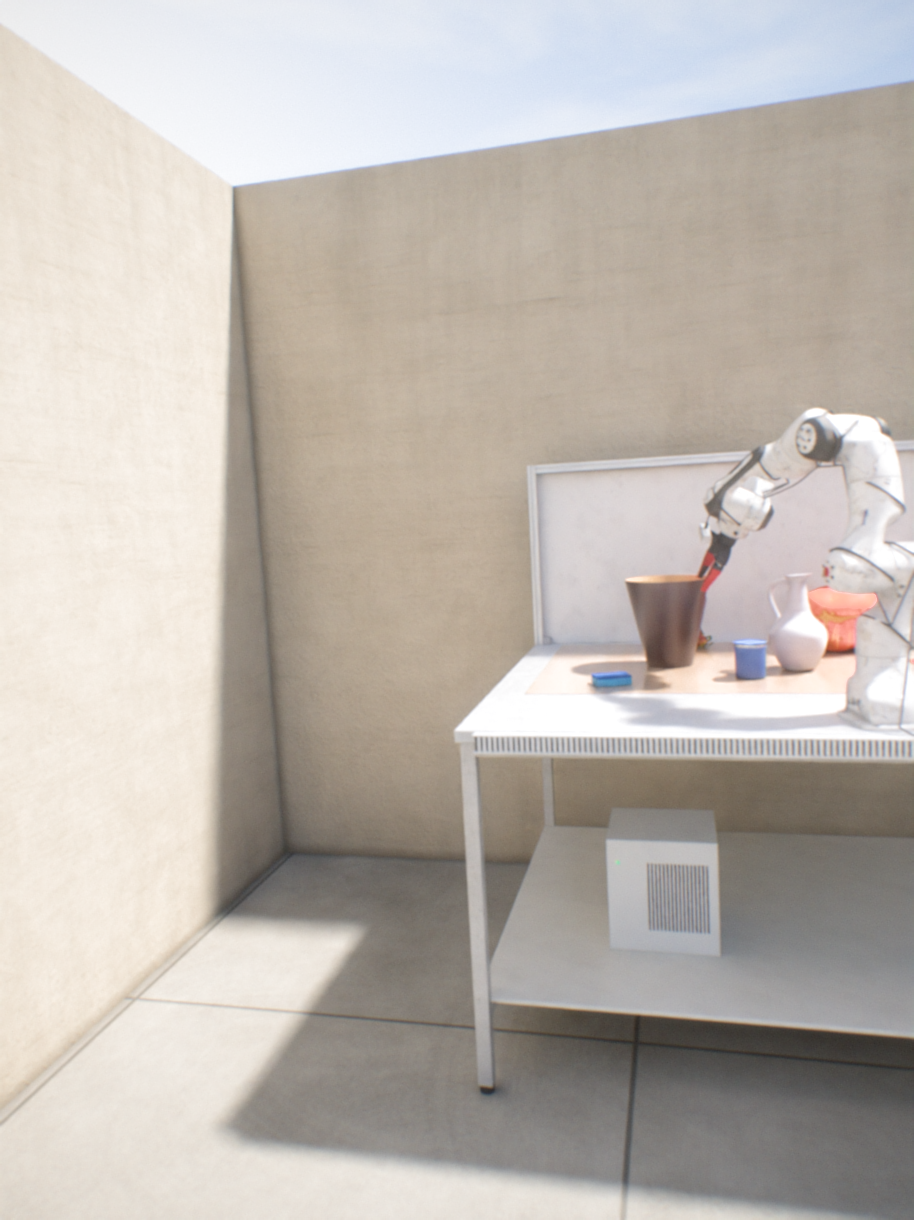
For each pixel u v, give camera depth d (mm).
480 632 3579
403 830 3763
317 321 3577
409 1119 2158
